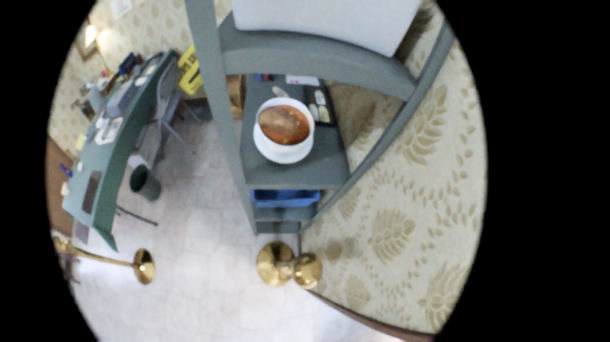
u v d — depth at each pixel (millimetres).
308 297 998
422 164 180
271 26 172
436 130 142
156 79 1021
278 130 410
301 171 452
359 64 154
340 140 504
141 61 1103
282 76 650
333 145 494
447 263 96
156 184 1262
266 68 172
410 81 160
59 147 770
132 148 838
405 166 225
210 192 1353
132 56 1047
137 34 940
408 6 91
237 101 1696
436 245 128
